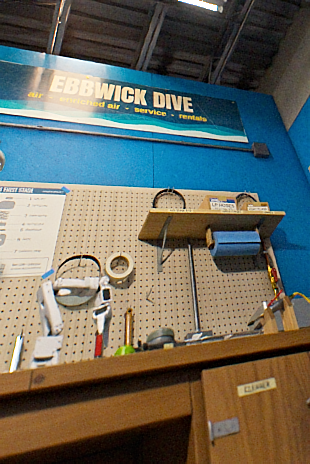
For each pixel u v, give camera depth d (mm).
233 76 3556
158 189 1985
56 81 2353
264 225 1944
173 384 903
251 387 948
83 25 2877
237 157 2479
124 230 1730
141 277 1588
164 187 2043
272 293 1775
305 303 1516
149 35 2701
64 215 1666
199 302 1603
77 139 2062
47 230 1584
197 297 1617
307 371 1034
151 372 900
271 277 1805
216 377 935
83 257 1518
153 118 2442
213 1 2354
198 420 868
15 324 1291
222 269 1769
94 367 846
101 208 1765
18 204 1621
